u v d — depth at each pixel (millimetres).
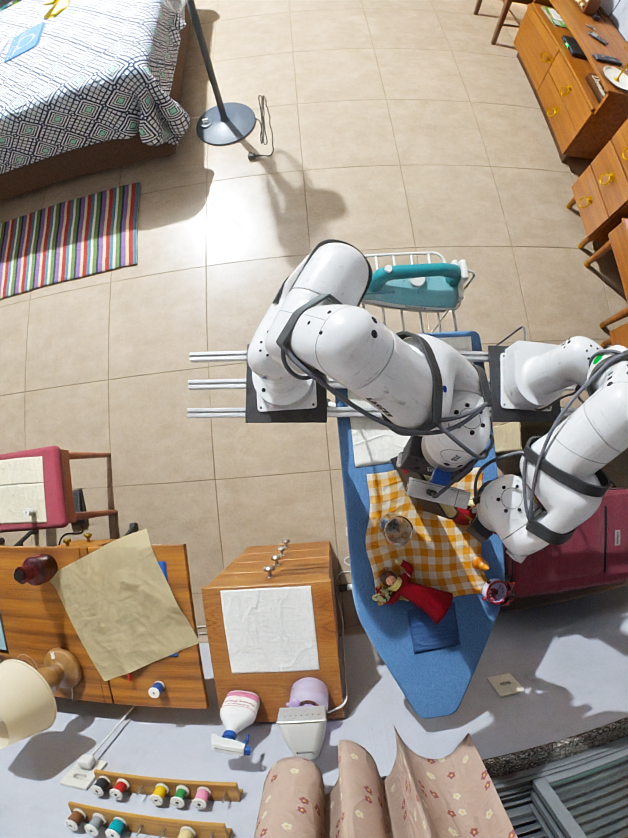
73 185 1952
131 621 1012
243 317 1873
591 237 1756
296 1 2098
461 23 2081
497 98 2008
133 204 1922
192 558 1774
